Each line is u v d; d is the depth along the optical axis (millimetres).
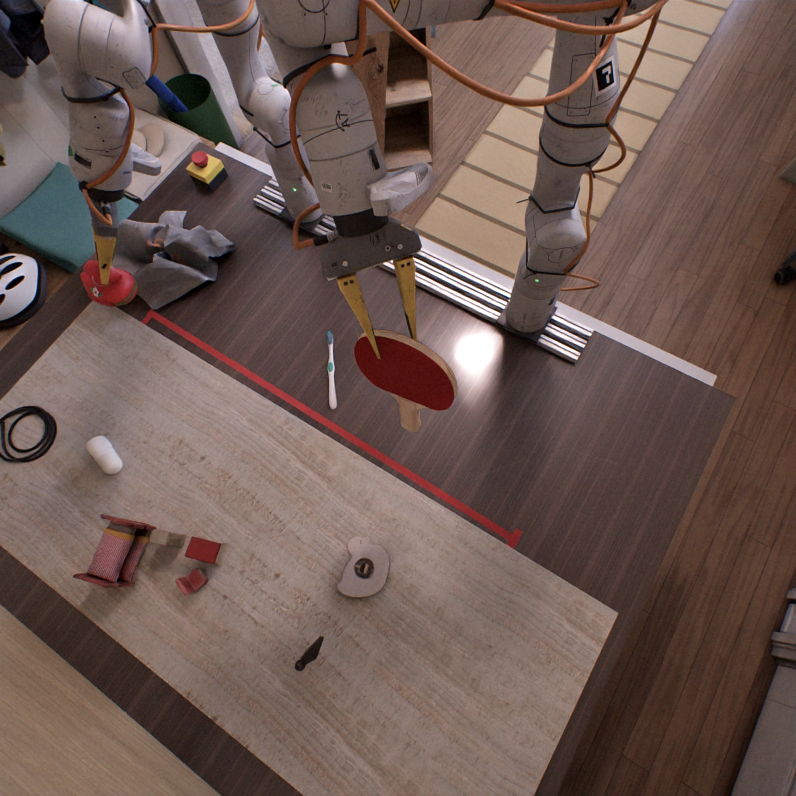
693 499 1708
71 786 701
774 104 2276
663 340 1914
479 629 941
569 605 946
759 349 1878
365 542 989
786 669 1469
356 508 1033
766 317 1920
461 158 2282
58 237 1584
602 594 949
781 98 2285
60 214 1635
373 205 458
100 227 712
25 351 1213
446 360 1135
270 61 2580
